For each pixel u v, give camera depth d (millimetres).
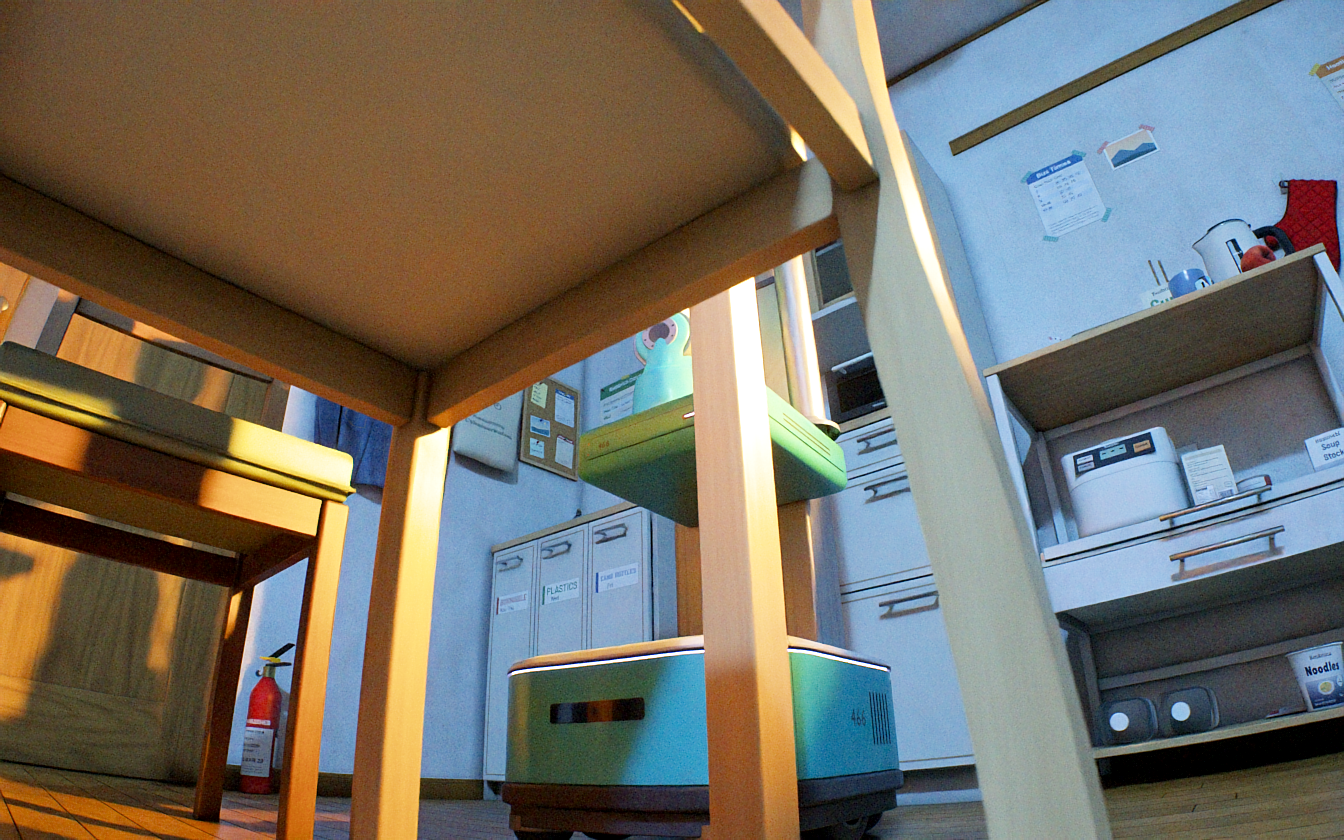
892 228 302
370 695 442
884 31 2360
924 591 1462
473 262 432
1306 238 1416
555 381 3051
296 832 634
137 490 648
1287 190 1479
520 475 2757
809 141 295
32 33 257
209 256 411
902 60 2468
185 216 378
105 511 841
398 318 482
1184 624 1412
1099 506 1286
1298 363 1391
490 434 2612
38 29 256
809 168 356
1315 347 1344
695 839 668
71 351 1655
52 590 1464
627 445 981
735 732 513
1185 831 547
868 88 339
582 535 2215
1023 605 218
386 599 465
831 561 1128
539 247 422
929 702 1371
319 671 715
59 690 1402
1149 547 1173
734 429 613
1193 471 1203
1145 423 1613
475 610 2403
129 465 643
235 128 325
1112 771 1393
